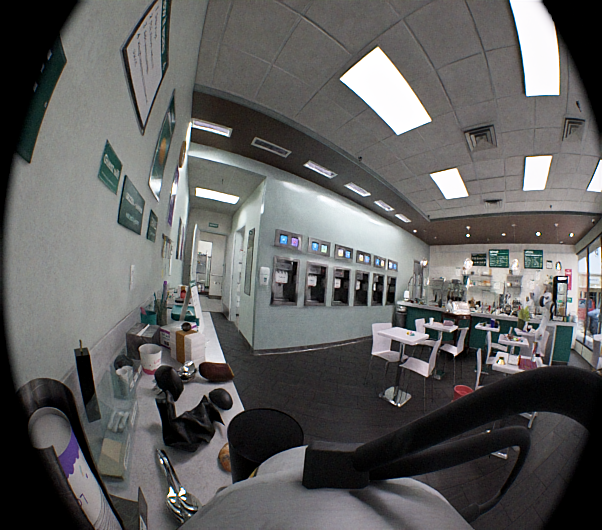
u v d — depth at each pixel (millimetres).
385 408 2189
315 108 2220
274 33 1248
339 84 1800
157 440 303
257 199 4002
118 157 468
